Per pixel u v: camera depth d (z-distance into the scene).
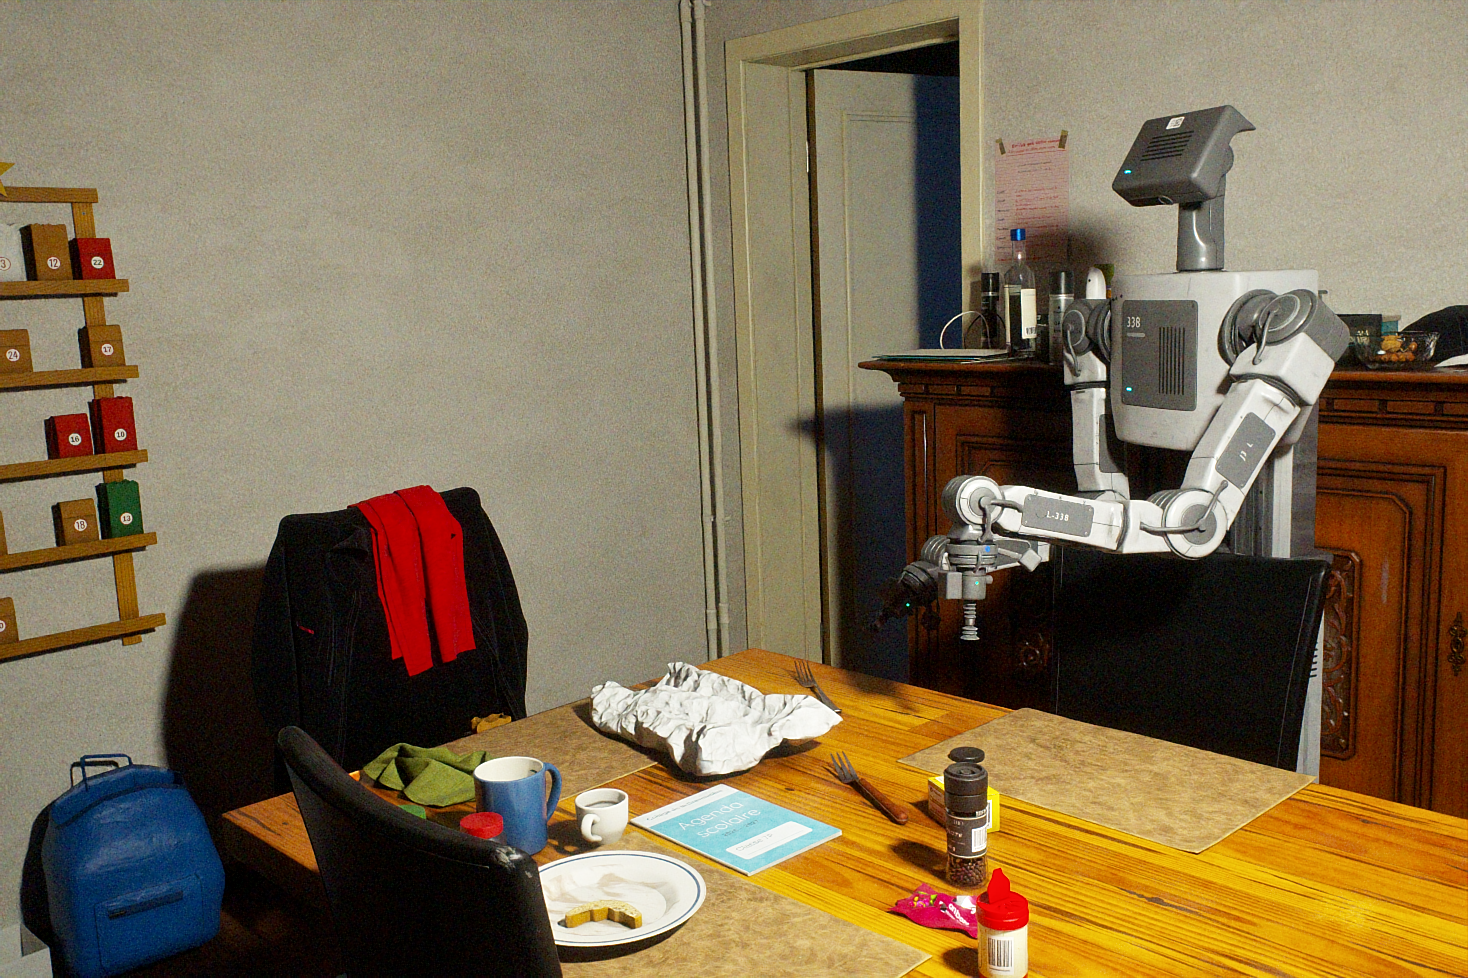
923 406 3.010
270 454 3.188
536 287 3.689
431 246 3.446
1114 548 1.769
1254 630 1.922
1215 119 1.941
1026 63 3.197
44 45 2.769
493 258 3.582
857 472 4.247
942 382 2.937
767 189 3.964
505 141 3.577
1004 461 2.872
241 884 3.203
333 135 3.231
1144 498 2.644
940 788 1.545
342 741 2.587
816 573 4.269
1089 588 2.114
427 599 2.756
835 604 4.271
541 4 3.621
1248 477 1.810
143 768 2.940
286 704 2.558
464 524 2.826
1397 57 2.609
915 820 1.567
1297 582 1.880
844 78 4.055
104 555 2.940
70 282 2.763
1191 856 1.444
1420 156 2.604
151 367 2.976
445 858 1.042
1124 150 3.046
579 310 3.800
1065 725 1.867
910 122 4.200
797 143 4.020
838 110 4.058
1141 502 1.774
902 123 4.185
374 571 2.683
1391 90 2.625
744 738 1.707
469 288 3.537
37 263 2.732
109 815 2.762
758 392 4.011
